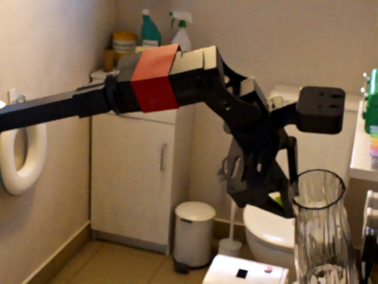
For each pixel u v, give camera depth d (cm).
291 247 197.9
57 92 226.1
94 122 255.9
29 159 208.4
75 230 262.2
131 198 262.4
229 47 257.1
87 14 239.4
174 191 260.3
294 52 249.7
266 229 205.9
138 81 59.7
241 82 63.2
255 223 209.8
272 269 100.2
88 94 60.9
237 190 61.6
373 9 235.4
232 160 65.9
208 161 276.9
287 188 64.8
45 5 207.6
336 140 238.0
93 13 244.4
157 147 250.8
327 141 239.2
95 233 277.1
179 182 265.8
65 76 230.1
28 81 205.0
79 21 233.8
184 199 279.3
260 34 251.5
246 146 65.2
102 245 273.6
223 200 281.0
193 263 258.1
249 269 99.5
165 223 261.3
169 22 261.5
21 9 193.8
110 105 61.5
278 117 62.8
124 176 259.9
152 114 246.7
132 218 265.5
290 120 61.1
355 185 260.0
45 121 62.6
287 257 202.2
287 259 202.5
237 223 282.2
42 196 228.1
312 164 244.3
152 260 264.2
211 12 254.7
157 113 245.9
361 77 244.9
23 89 202.8
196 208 256.4
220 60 61.8
